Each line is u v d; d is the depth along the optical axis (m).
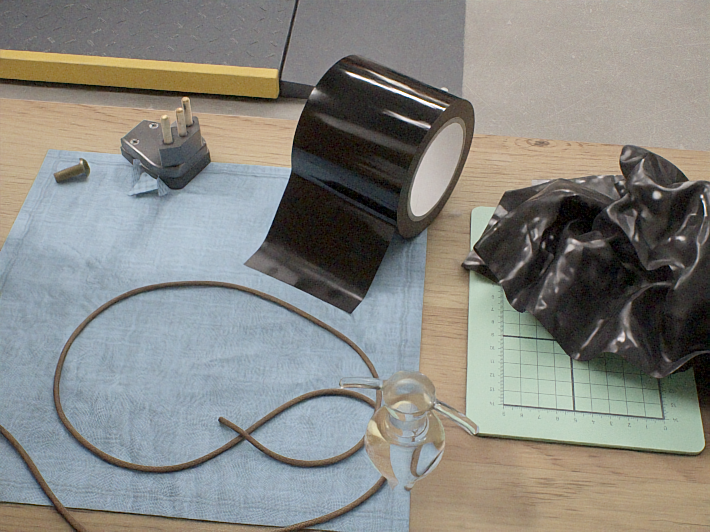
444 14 2.356
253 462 0.543
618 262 0.591
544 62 2.250
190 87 2.116
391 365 0.588
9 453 0.544
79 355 0.589
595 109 2.142
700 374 0.590
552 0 2.416
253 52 2.176
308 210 0.637
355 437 0.555
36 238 0.652
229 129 0.730
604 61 2.257
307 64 2.163
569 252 0.587
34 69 2.120
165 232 0.657
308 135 0.617
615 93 2.180
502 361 0.589
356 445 0.548
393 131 0.595
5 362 0.585
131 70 2.097
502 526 0.522
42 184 0.686
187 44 2.192
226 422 0.554
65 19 2.246
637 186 0.593
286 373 0.583
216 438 0.553
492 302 0.619
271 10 2.284
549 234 0.624
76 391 0.572
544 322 0.580
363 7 2.331
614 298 0.598
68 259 0.640
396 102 0.602
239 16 2.264
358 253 0.624
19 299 0.617
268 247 0.647
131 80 2.117
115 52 2.168
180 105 2.127
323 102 0.613
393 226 0.614
